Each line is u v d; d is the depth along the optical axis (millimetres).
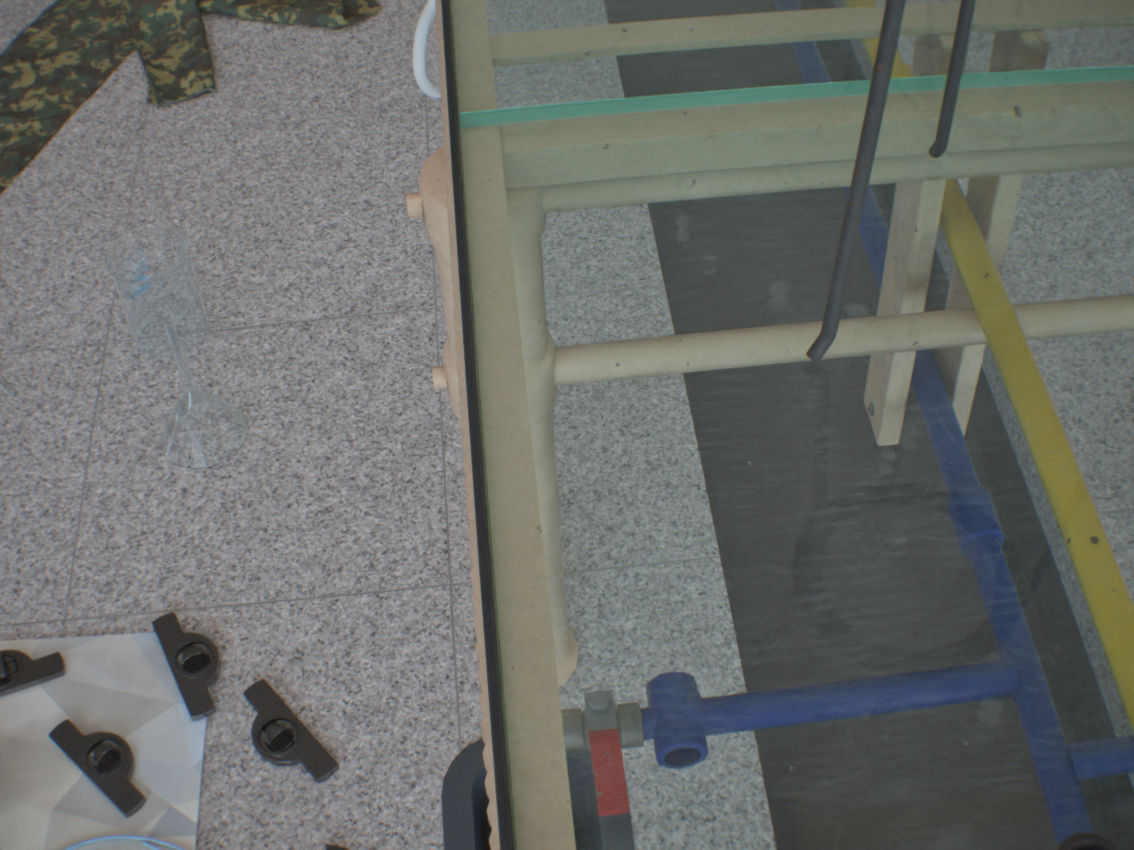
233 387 1256
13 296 1348
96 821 983
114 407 1247
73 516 1168
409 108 1510
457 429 1214
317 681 1058
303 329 1299
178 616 1100
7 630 1096
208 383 1261
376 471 1187
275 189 1432
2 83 1584
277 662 1070
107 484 1189
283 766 1012
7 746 1024
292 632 1087
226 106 1530
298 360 1274
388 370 1261
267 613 1099
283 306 1320
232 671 1066
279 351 1282
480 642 533
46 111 1540
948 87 631
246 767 1012
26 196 1448
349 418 1227
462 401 613
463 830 972
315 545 1140
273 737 1011
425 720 1033
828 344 583
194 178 1451
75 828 979
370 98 1525
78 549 1146
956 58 617
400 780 1002
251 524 1156
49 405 1252
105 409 1246
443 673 1059
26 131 1518
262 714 1034
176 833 976
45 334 1311
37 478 1197
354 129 1490
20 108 1548
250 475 1190
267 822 983
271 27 1627
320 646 1078
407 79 1545
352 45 1594
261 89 1547
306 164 1456
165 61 1586
